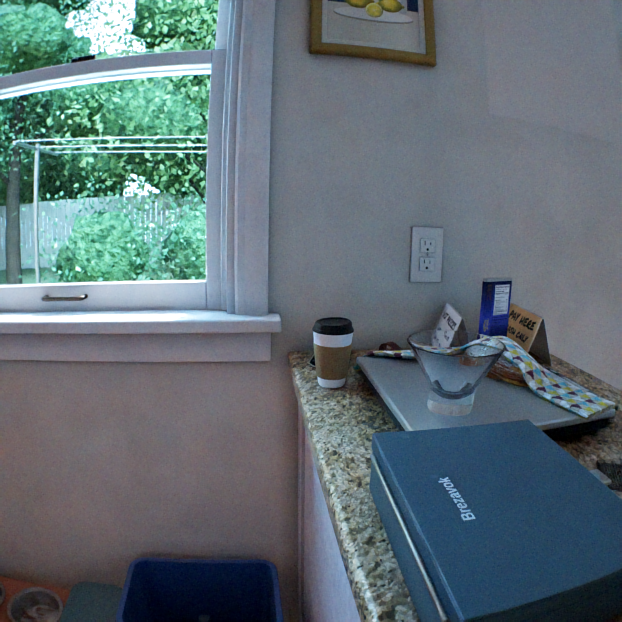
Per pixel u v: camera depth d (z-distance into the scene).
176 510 0.999
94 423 0.928
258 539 1.045
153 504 0.988
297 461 1.011
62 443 0.927
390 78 0.863
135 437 0.948
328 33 0.816
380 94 0.868
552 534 0.265
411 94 0.875
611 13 0.881
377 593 0.303
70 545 0.986
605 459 0.472
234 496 1.010
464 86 0.885
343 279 0.938
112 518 0.983
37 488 0.941
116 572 1.020
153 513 0.994
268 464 1.003
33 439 0.915
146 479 0.972
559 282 1.012
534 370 0.624
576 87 0.916
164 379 0.930
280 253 0.910
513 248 0.976
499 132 0.916
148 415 0.942
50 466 0.934
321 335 0.717
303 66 0.836
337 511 0.419
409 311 0.972
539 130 0.927
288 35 0.816
